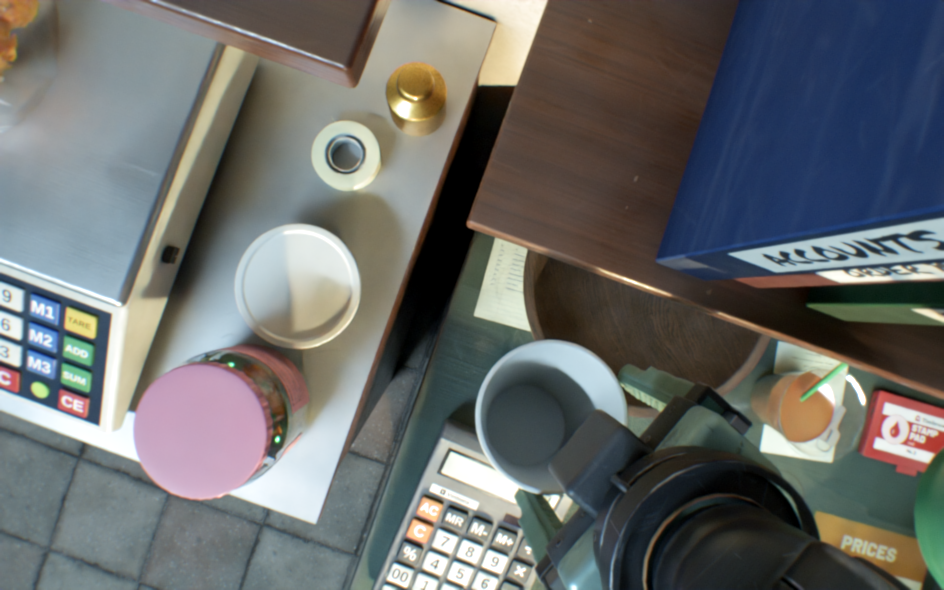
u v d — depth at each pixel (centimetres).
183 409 44.8
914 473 76.2
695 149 32.3
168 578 143.2
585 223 32.4
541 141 32.5
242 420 45.0
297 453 59.1
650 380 34.9
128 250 47.5
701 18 33.3
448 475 71.0
